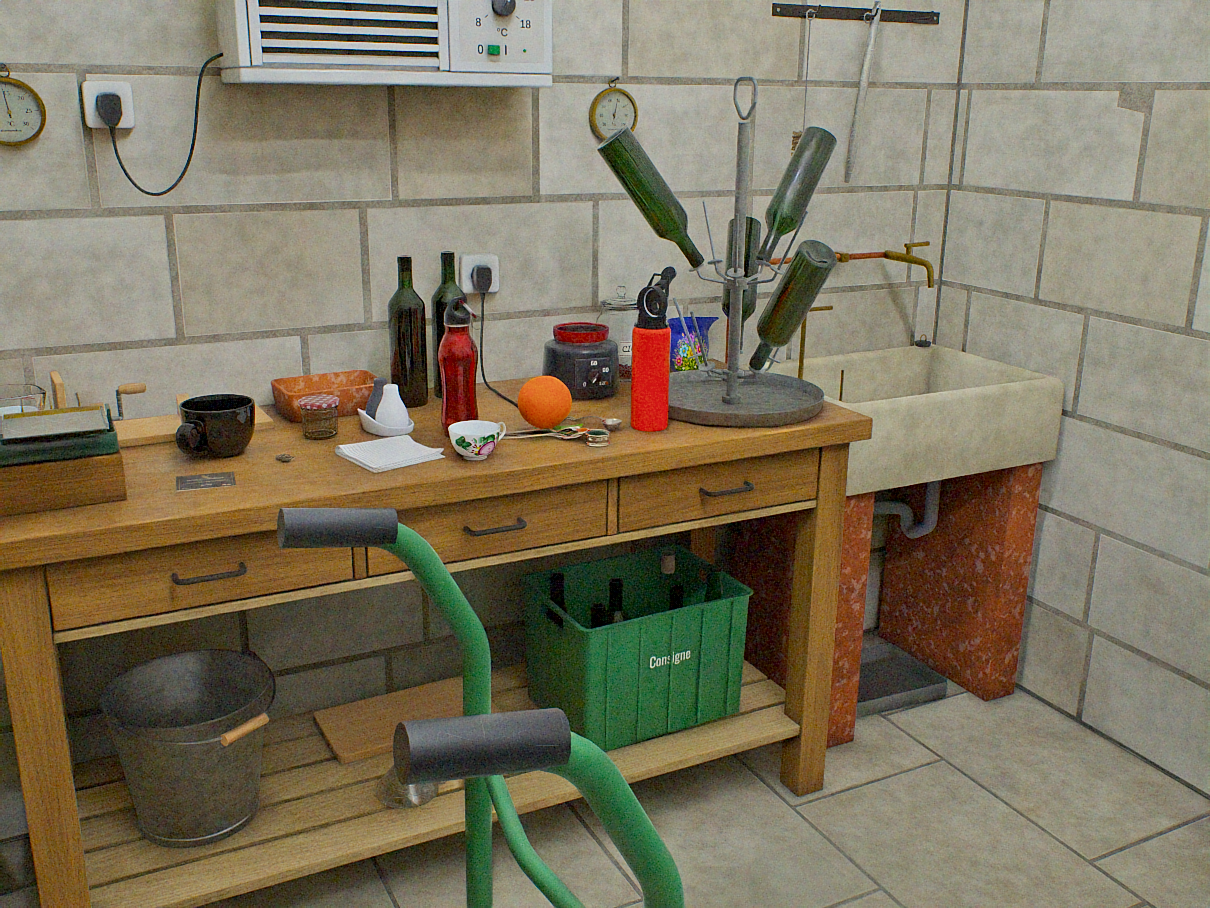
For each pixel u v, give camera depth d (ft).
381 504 6.056
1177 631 8.359
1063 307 8.922
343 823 6.954
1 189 6.630
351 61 6.702
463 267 7.936
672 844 7.705
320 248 7.551
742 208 7.353
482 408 7.579
